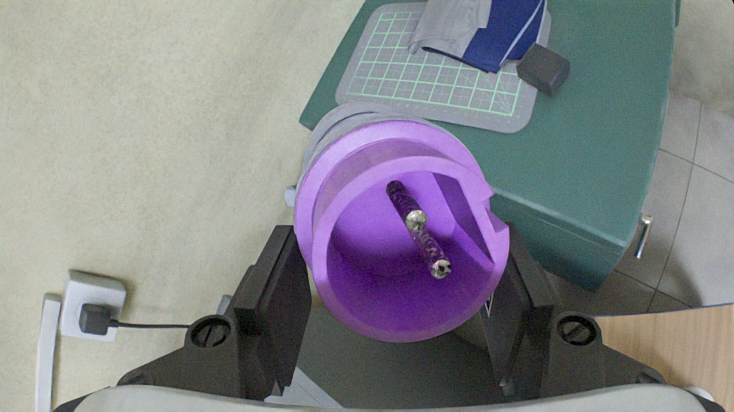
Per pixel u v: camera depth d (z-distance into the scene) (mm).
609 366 61
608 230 282
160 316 494
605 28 316
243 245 571
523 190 338
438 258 87
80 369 403
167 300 496
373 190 108
